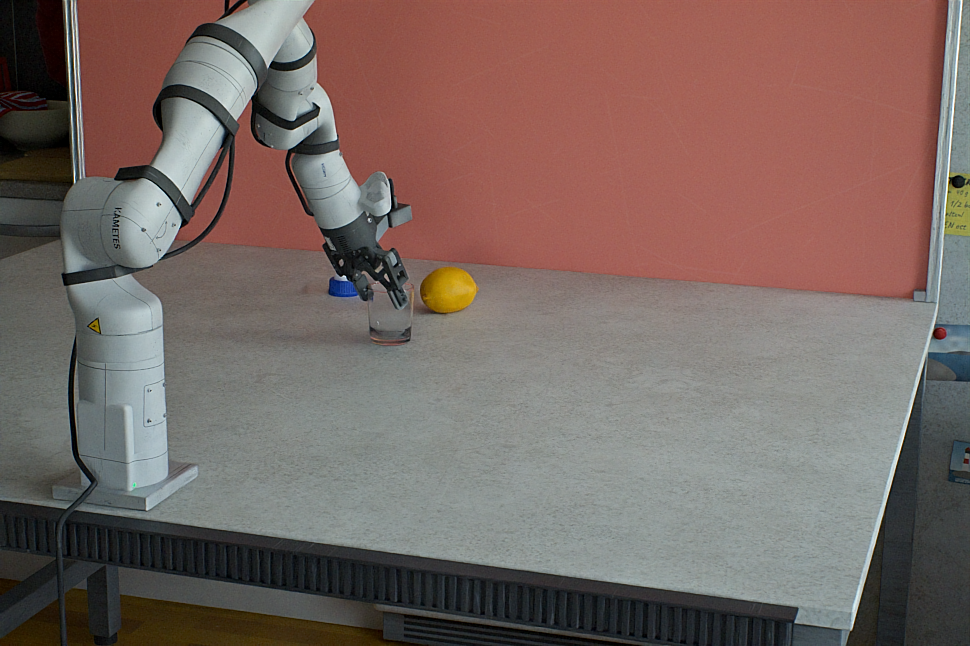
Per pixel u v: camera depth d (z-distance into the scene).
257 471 1.936
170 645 3.395
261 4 1.916
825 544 1.739
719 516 1.813
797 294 2.812
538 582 1.643
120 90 3.149
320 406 2.180
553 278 2.907
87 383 1.811
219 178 3.129
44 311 2.645
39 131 3.720
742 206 2.841
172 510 1.813
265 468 1.946
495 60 2.914
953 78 2.671
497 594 1.655
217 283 2.843
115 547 1.780
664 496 1.871
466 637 3.348
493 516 1.806
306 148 2.291
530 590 1.646
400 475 1.928
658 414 2.162
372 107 3.003
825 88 2.754
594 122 2.886
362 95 3.004
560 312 2.675
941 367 2.910
